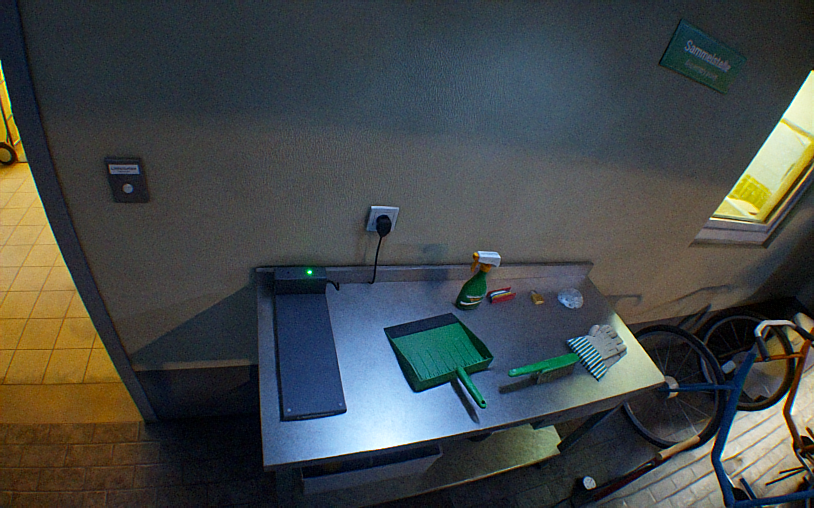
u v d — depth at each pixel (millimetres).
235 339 1293
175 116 755
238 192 926
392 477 1371
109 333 1092
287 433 823
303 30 719
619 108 1065
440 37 803
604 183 1271
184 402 1473
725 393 1587
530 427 1704
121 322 1092
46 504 1117
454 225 1212
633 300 1961
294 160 913
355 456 843
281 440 807
